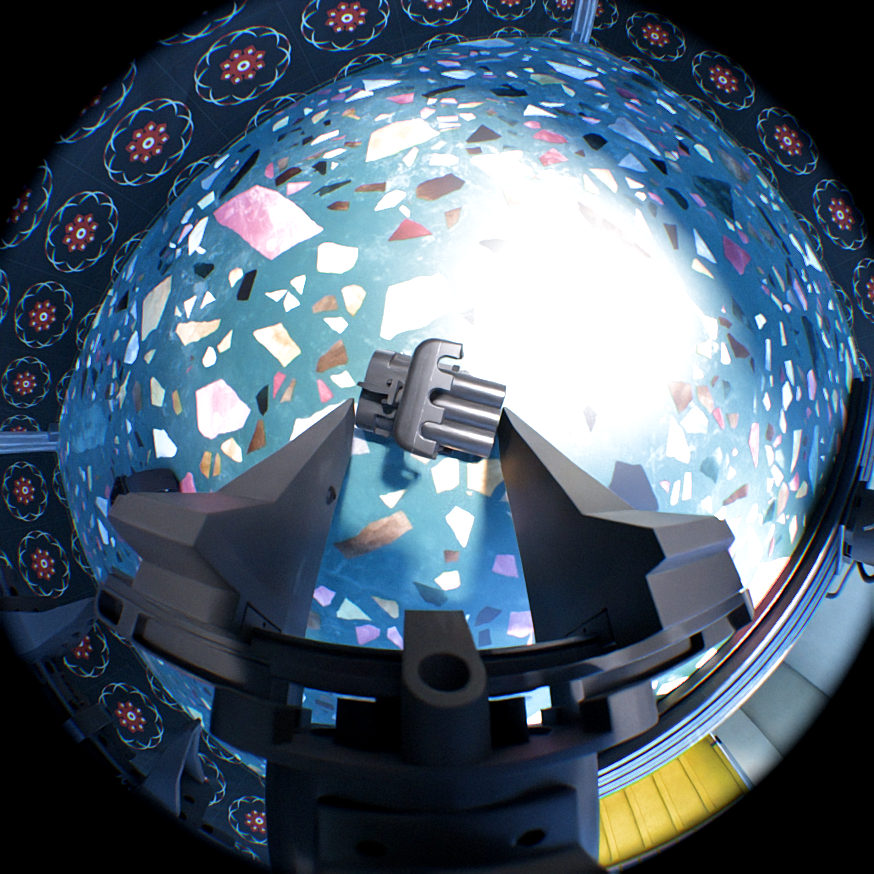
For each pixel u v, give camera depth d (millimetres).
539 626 76
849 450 74
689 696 92
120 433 142
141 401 139
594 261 115
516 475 96
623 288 114
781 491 101
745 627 96
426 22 83
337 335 125
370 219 124
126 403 141
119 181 76
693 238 108
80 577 135
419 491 122
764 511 103
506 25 94
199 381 133
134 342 141
